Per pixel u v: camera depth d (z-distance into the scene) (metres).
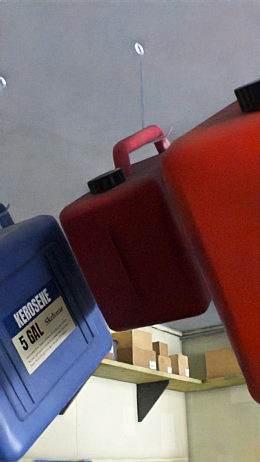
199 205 0.487
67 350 0.922
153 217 0.766
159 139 0.999
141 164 0.967
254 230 0.471
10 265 0.870
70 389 0.908
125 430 2.702
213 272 0.506
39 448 2.183
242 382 3.025
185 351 3.384
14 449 0.772
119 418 2.688
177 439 3.086
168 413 3.079
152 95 1.283
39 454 2.173
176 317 0.813
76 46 1.122
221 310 0.521
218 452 3.042
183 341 3.415
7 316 0.826
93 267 0.837
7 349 0.805
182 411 3.215
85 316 0.984
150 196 0.759
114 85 1.244
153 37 1.106
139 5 1.023
